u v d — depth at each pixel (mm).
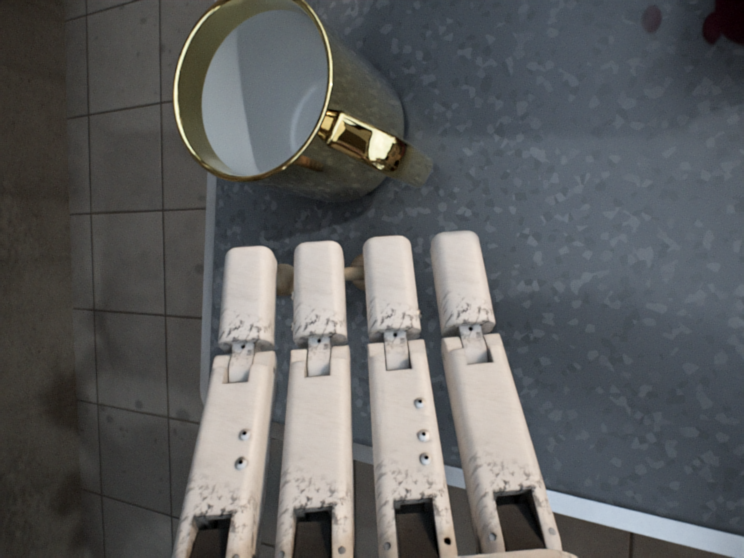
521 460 96
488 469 95
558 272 234
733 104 203
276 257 298
